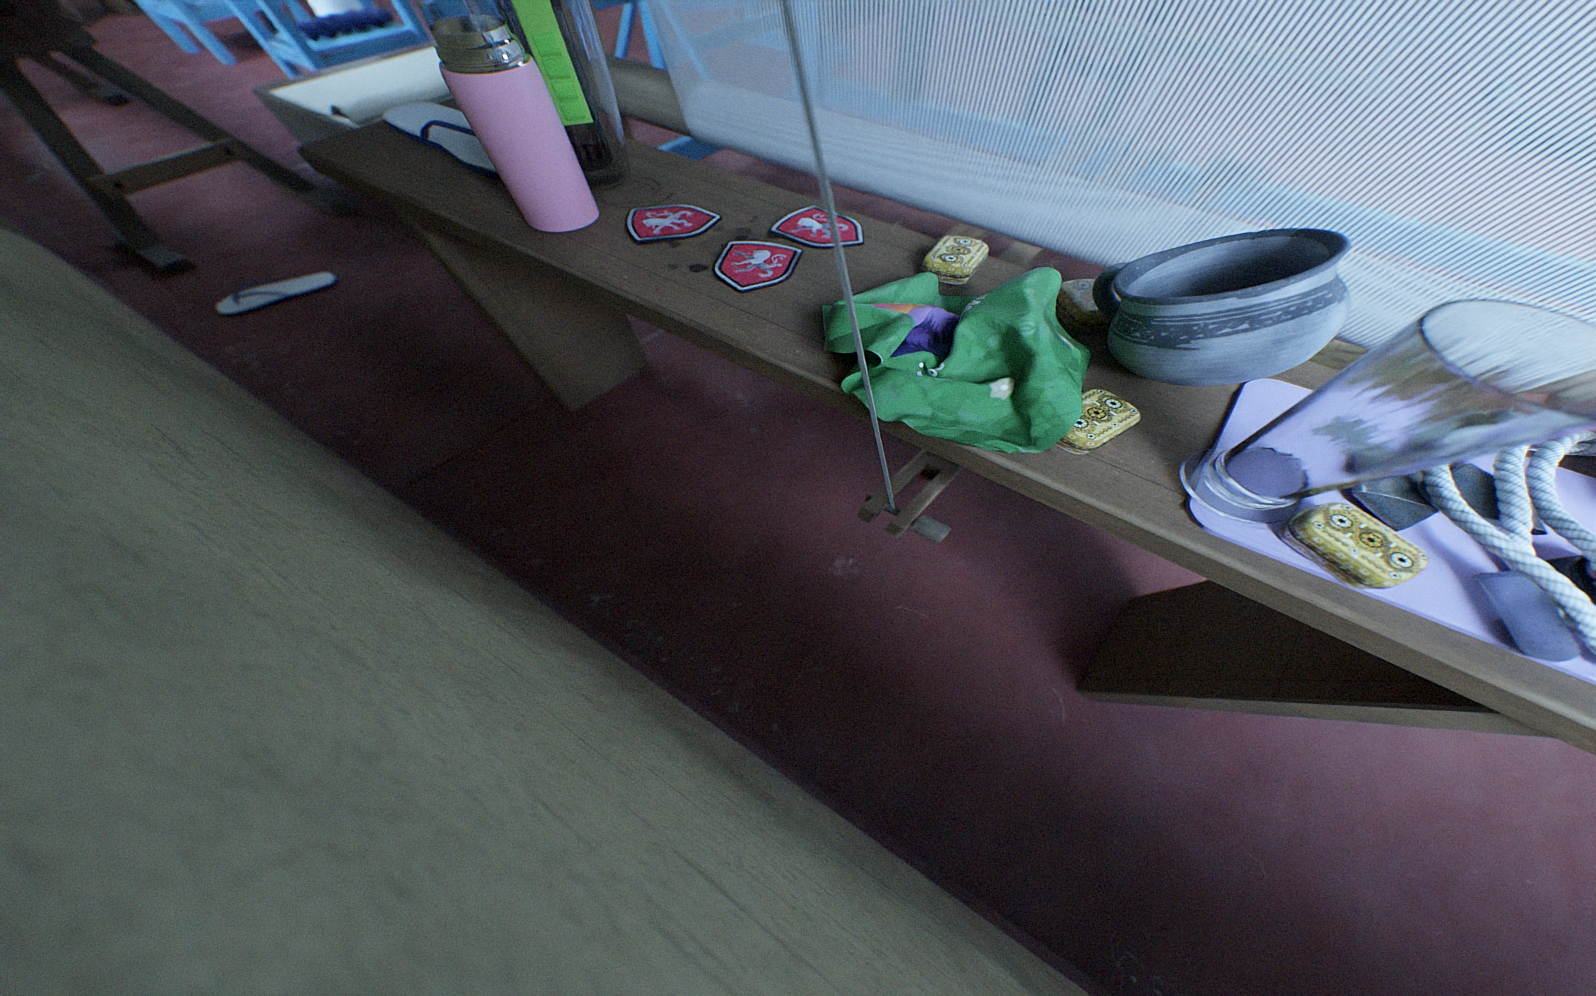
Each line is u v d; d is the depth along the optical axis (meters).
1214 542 0.299
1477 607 0.274
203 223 1.392
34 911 0.087
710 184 0.521
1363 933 0.594
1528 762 0.692
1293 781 0.678
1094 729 0.711
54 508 0.203
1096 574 0.840
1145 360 0.328
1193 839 0.642
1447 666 0.267
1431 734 0.710
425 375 1.080
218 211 1.425
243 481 0.393
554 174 0.420
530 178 0.417
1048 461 0.330
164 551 0.224
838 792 0.668
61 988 0.080
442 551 0.619
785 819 0.424
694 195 0.509
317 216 1.414
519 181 0.421
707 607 0.805
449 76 0.352
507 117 0.373
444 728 0.227
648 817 0.268
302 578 0.287
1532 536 0.298
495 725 0.260
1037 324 0.321
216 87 1.887
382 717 0.205
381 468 0.948
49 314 0.532
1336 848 0.638
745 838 0.326
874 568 0.843
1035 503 0.914
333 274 1.270
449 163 0.541
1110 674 0.688
